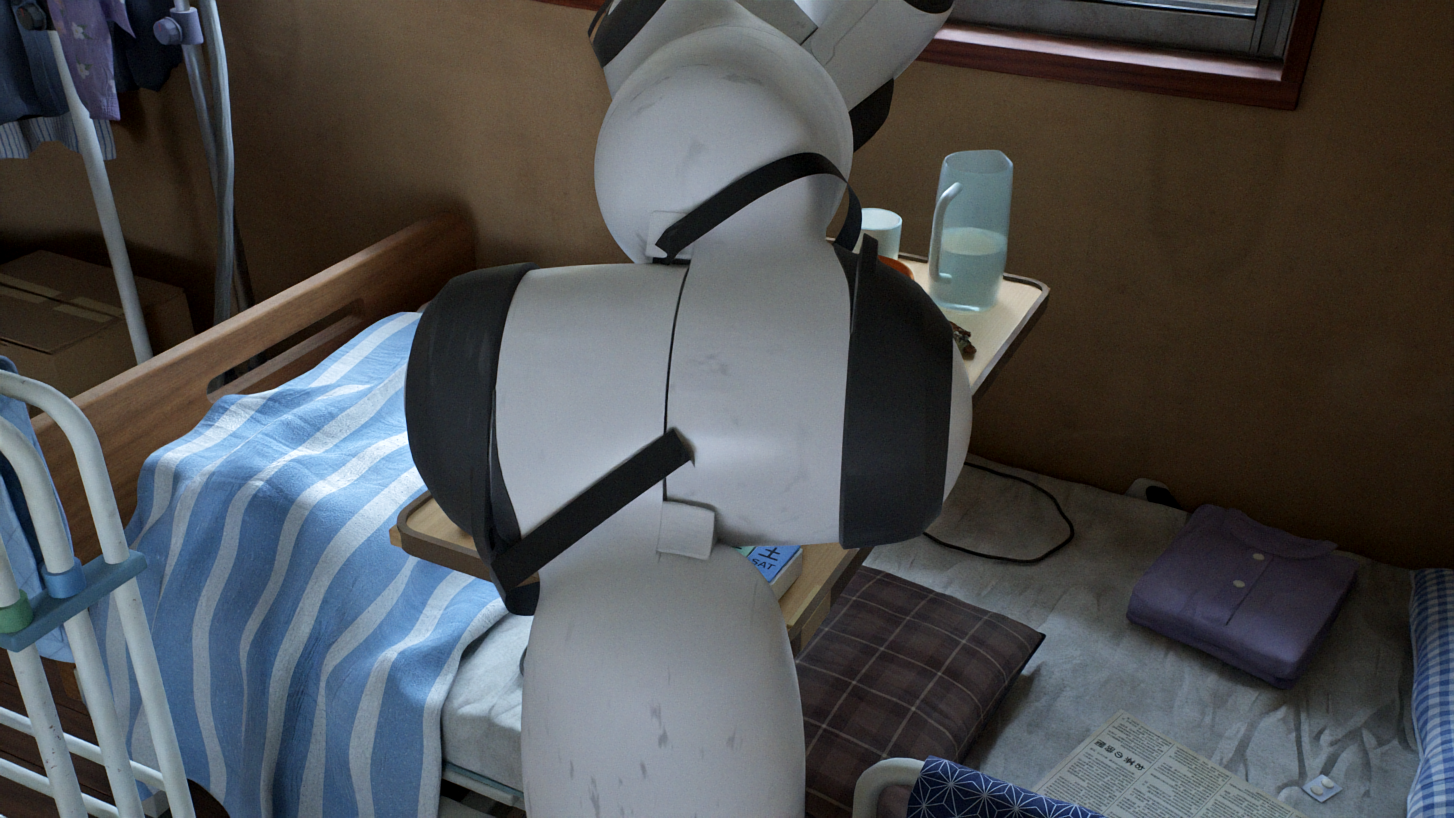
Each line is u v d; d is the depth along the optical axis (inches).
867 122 33.85
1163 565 69.21
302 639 63.31
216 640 66.17
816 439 19.02
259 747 64.09
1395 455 73.79
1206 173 71.36
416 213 97.39
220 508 66.82
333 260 103.32
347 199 99.78
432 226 89.23
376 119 95.05
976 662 60.38
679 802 18.63
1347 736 61.81
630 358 19.17
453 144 92.99
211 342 74.80
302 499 65.74
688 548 19.16
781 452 19.06
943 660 59.97
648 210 20.97
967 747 57.95
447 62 90.07
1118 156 72.94
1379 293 70.36
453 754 63.08
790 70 22.13
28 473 41.97
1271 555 69.89
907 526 19.88
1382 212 68.57
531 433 19.35
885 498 19.34
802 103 21.52
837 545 48.62
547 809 19.56
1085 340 78.55
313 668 64.23
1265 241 71.61
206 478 66.23
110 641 69.30
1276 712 63.03
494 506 19.69
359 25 91.97
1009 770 59.45
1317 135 68.26
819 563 47.68
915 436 19.03
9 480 47.52
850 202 23.02
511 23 86.43
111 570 45.38
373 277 85.20
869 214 67.70
